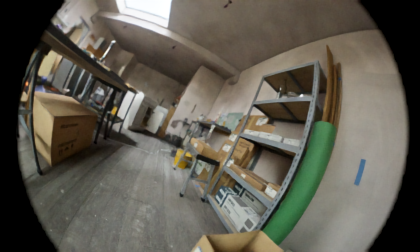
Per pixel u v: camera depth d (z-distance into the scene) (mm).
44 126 216
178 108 3558
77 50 249
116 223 398
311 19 746
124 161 1115
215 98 3930
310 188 413
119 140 1536
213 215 1000
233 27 1682
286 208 453
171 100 6477
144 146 1974
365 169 320
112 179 728
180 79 5866
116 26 2201
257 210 862
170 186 1198
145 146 2005
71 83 934
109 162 901
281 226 417
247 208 863
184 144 3594
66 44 146
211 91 3853
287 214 430
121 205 556
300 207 407
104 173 714
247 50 2160
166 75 6065
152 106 2739
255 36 1681
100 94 2464
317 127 492
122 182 786
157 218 648
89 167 623
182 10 1541
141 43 3252
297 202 425
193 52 2714
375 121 302
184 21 1869
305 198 410
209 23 1771
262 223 567
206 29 1973
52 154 274
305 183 437
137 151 1593
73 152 554
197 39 2409
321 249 299
